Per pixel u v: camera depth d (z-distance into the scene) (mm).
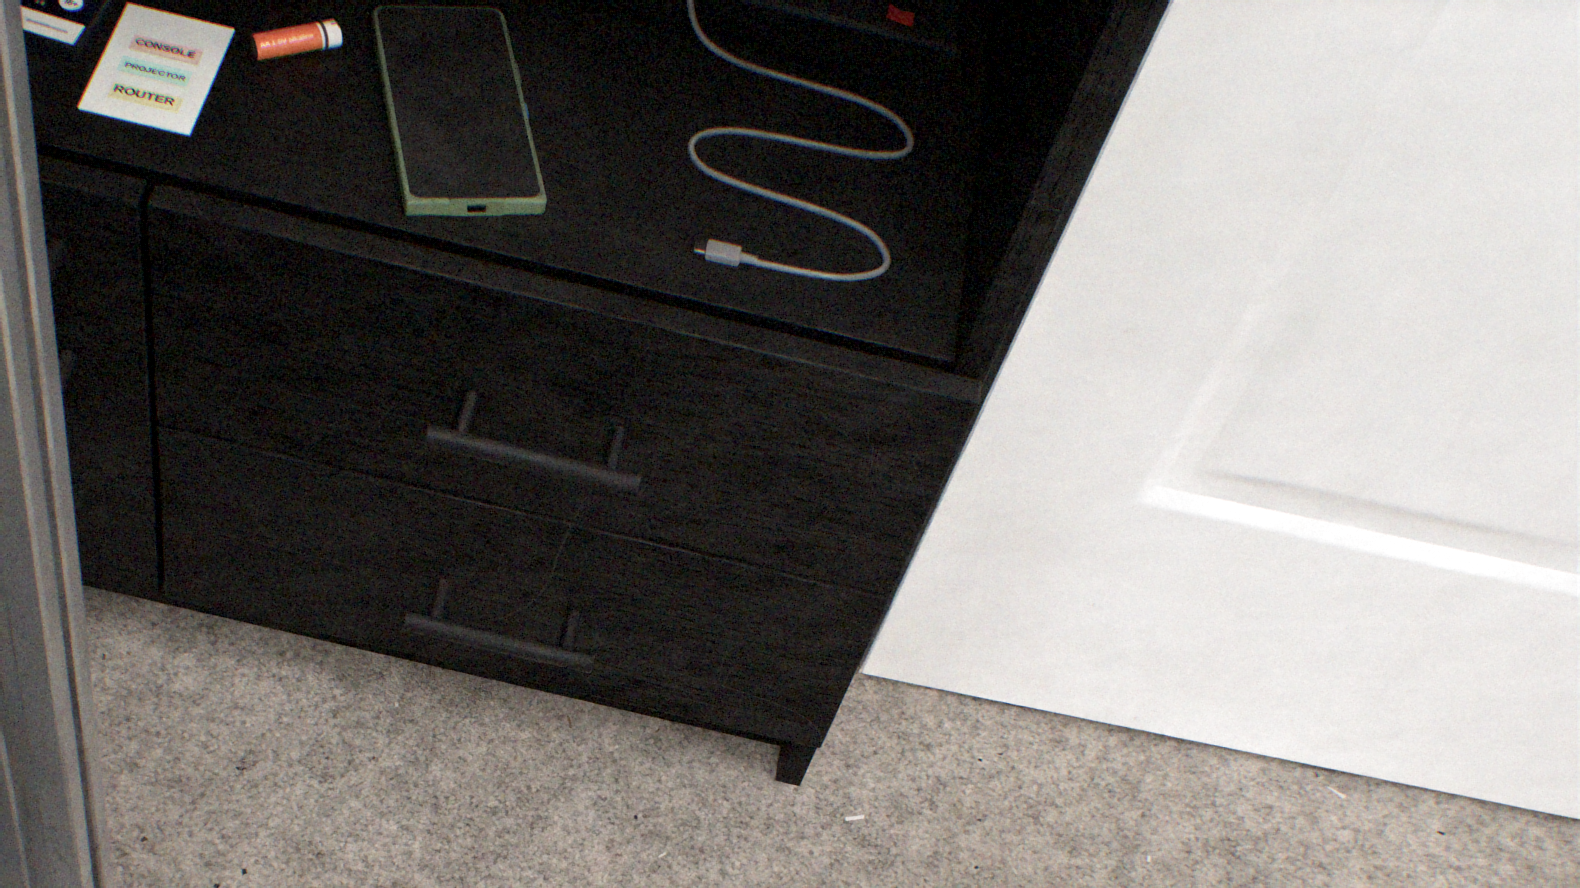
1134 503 1279
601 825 1377
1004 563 1344
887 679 1481
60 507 760
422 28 1123
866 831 1408
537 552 1223
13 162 618
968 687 1464
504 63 1118
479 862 1347
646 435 1121
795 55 1177
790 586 1209
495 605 1274
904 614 1403
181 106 1075
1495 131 1019
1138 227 1096
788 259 1087
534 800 1379
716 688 1308
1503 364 1145
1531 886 1473
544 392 1106
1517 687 1380
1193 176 1064
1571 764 1444
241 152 1065
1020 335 1173
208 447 1193
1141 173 1067
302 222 1051
